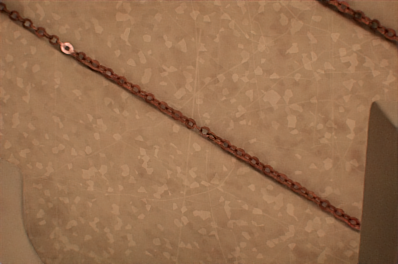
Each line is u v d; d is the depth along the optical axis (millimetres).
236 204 285
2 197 109
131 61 279
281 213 282
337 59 260
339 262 282
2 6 286
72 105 291
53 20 282
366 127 264
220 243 292
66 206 305
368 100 261
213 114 277
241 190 283
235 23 265
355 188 272
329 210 274
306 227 281
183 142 284
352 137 267
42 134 298
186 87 277
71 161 298
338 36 258
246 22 264
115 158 293
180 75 276
